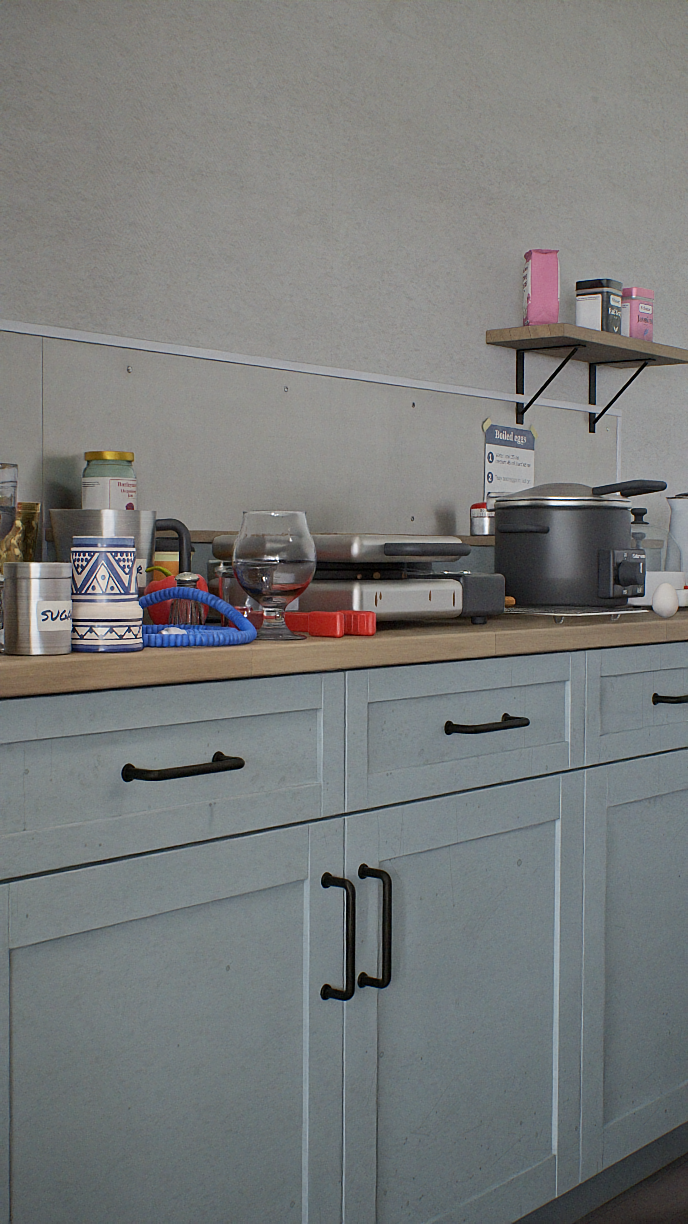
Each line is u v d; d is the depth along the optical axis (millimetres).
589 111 3320
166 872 1632
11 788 1484
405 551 2015
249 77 2521
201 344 2454
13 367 2169
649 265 3535
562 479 3270
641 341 3160
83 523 1978
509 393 3103
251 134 2528
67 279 2244
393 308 2824
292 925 1799
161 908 1628
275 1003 1780
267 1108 1775
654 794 2435
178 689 1638
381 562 2099
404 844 1945
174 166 2399
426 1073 2007
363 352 2762
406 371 2858
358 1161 1891
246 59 2514
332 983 1845
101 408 2294
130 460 2225
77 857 1539
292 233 2610
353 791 1865
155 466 2380
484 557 2879
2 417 2157
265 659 1719
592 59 3323
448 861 2031
